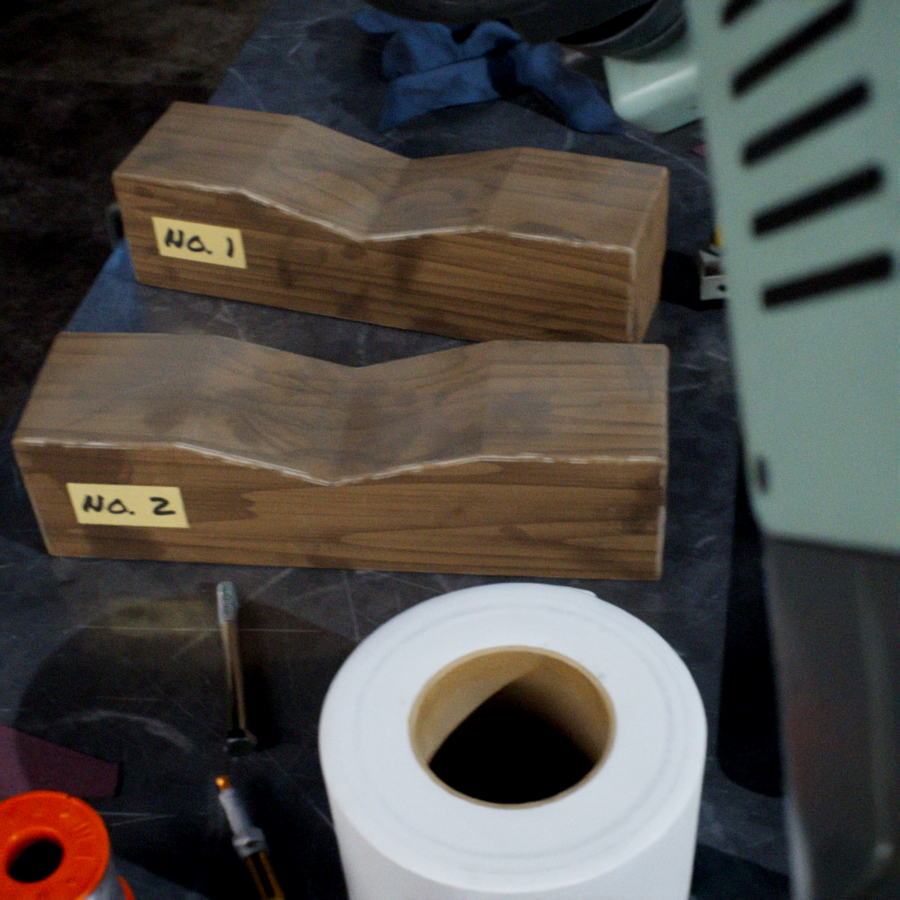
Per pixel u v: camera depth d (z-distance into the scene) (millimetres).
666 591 820
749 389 161
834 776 151
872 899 136
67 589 847
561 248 900
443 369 833
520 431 784
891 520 129
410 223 940
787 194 143
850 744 146
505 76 1179
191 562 855
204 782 751
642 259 914
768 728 752
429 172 982
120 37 3049
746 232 156
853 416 135
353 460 805
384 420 819
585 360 820
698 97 534
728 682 774
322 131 1005
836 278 134
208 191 960
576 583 828
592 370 814
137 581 848
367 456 803
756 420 160
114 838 731
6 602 843
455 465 780
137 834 732
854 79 125
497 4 474
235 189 955
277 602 832
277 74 1224
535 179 941
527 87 1185
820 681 153
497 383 811
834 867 145
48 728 780
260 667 801
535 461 772
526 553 818
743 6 147
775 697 765
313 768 754
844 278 133
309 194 963
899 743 135
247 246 981
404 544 824
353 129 1158
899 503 128
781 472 154
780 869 696
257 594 836
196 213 976
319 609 826
